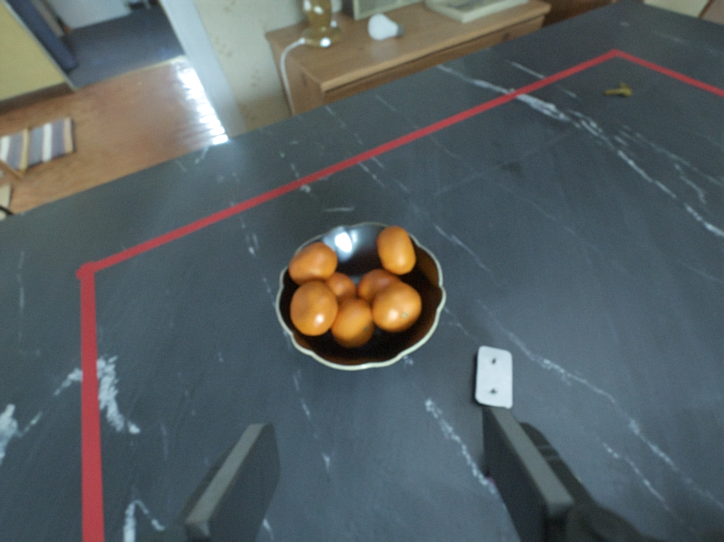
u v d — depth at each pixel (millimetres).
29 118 2445
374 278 331
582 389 319
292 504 281
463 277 403
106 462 311
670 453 283
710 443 286
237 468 82
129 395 347
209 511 69
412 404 322
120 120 2328
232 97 1064
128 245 476
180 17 862
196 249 462
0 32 2239
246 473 83
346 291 334
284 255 444
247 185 536
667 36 737
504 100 630
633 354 334
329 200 501
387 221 467
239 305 403
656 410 303
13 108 2526
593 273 393
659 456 283
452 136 575
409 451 298
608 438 293
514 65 709
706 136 526
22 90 2493
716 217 429
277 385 342
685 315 355
